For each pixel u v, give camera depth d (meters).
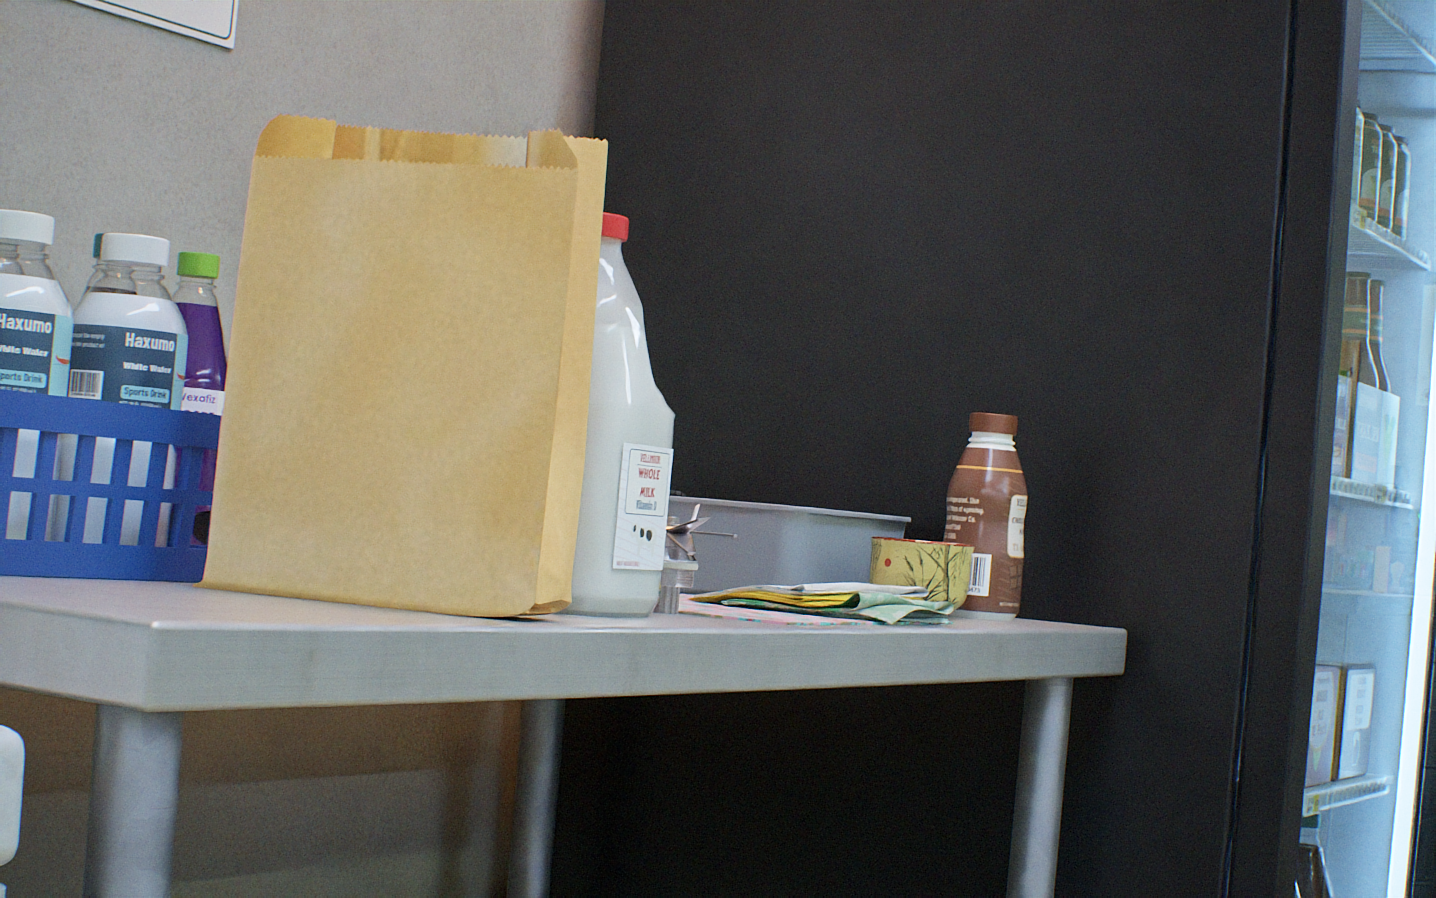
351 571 1.363
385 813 2.308
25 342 1.367
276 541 1.377
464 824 2.422
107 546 1.383
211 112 2.037
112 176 1.939
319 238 1.384
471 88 2.358
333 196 1.385
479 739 2.437
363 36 2.208
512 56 2.414
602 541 1.480
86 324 1.453
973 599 2.056
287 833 2.181
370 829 2.288
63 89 1.885
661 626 1.435
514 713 2.488
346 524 1.365
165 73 1.985
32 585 1.245
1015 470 2.074
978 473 2.066
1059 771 2.080
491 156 1.410
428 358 1.361
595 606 1.482
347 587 1.363
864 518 2.105
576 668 1.351
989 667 1.853
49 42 1.868
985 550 2.057
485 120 2.382
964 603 2.058
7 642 1.096
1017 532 2.071
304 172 1.392
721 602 1.827
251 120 2.082
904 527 2.178
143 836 1.100
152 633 1.054
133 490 1.397
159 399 1.462
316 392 1.377
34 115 1.860
